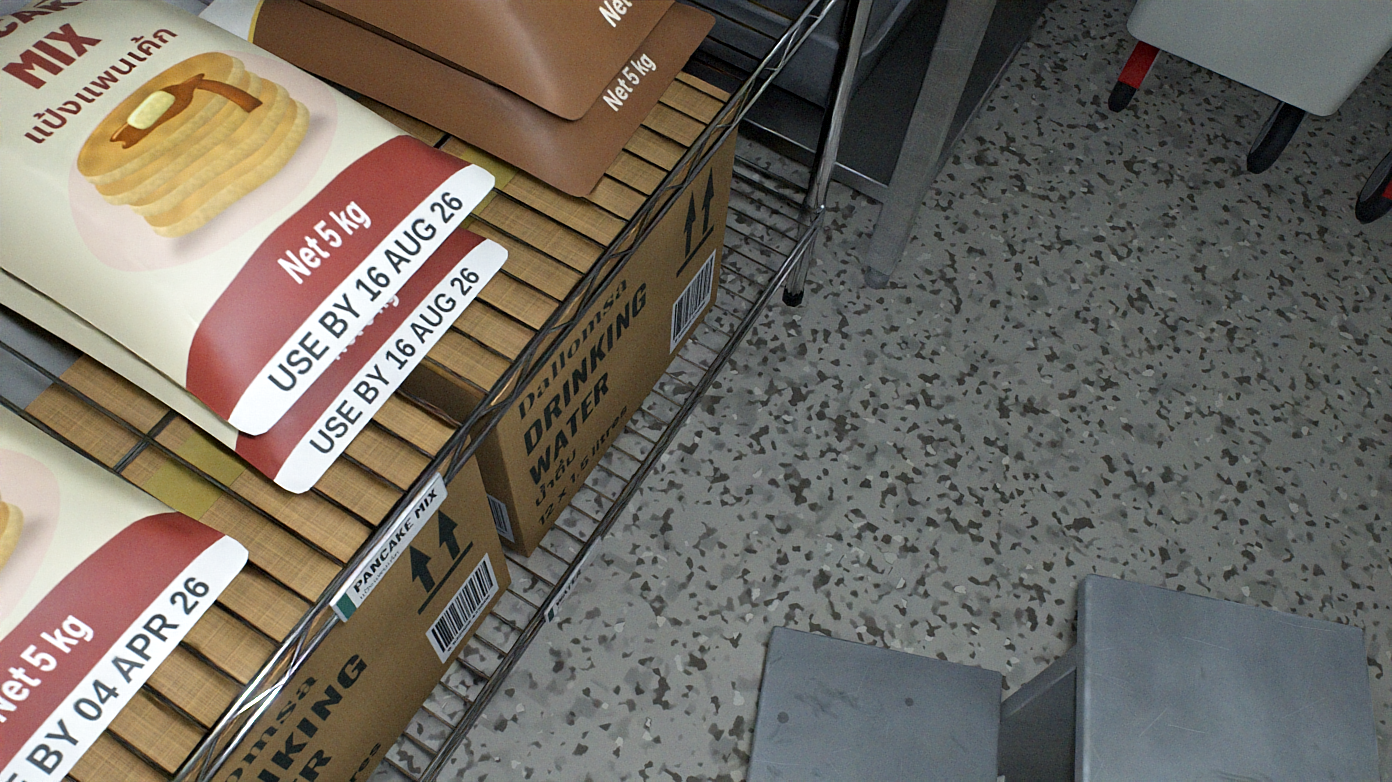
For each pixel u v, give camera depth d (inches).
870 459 52.07
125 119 20.85
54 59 21.52
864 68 50.85
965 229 59.46
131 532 20.96
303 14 28.08
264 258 20.60
